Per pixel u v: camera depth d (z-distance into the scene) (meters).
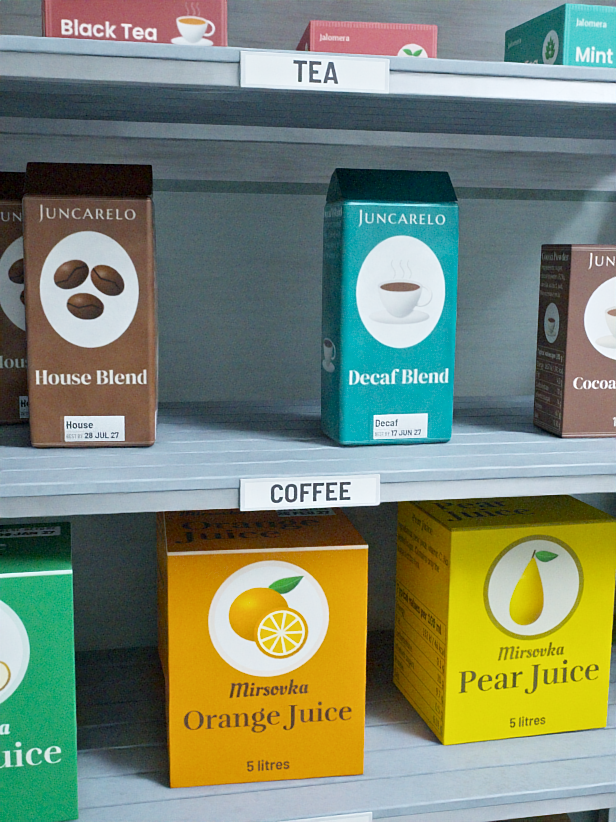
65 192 0.950
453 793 0.982
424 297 1.001
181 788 0.984
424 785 0.996
